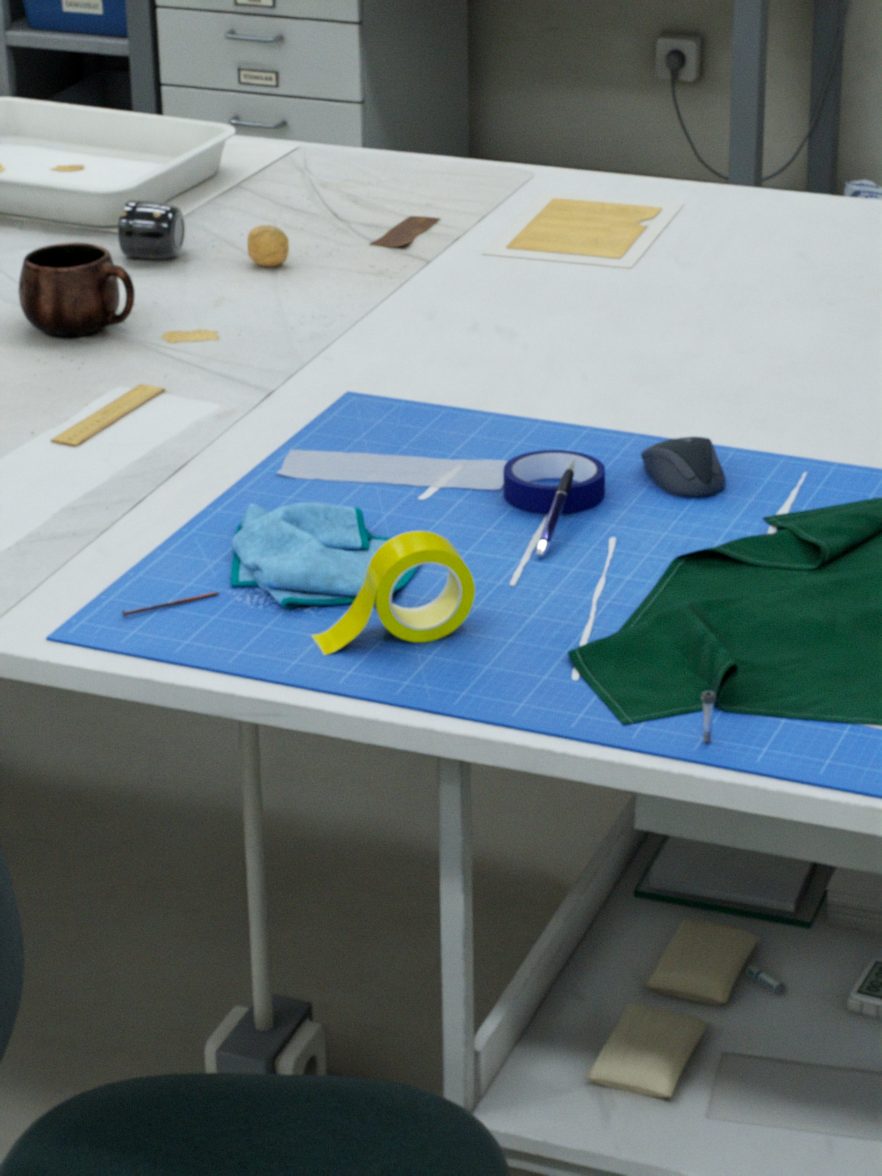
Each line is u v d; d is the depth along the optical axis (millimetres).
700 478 2501
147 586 2353
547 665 2208
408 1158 2138
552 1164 2362
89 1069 2990
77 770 3594
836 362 2823
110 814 3489
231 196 3364
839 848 2237
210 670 2213
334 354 2866
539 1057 2455
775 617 2254
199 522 2474
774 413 2699
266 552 2368
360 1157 2139
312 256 3153
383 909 3276
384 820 3465
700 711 2134
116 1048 3025
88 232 3245
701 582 2342
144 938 3226
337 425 2679
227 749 3640
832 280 3054
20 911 3283
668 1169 2308
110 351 2880
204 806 3504
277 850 3403
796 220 3250
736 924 2649
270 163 3483
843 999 2531
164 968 3168
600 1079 2404
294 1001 2910
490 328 2930
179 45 5135
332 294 3033
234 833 3442
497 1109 2386
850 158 5429
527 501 2479
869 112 5375
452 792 2237
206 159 3392
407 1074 2973
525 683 2180
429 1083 2958
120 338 2912
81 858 3392
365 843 3415
